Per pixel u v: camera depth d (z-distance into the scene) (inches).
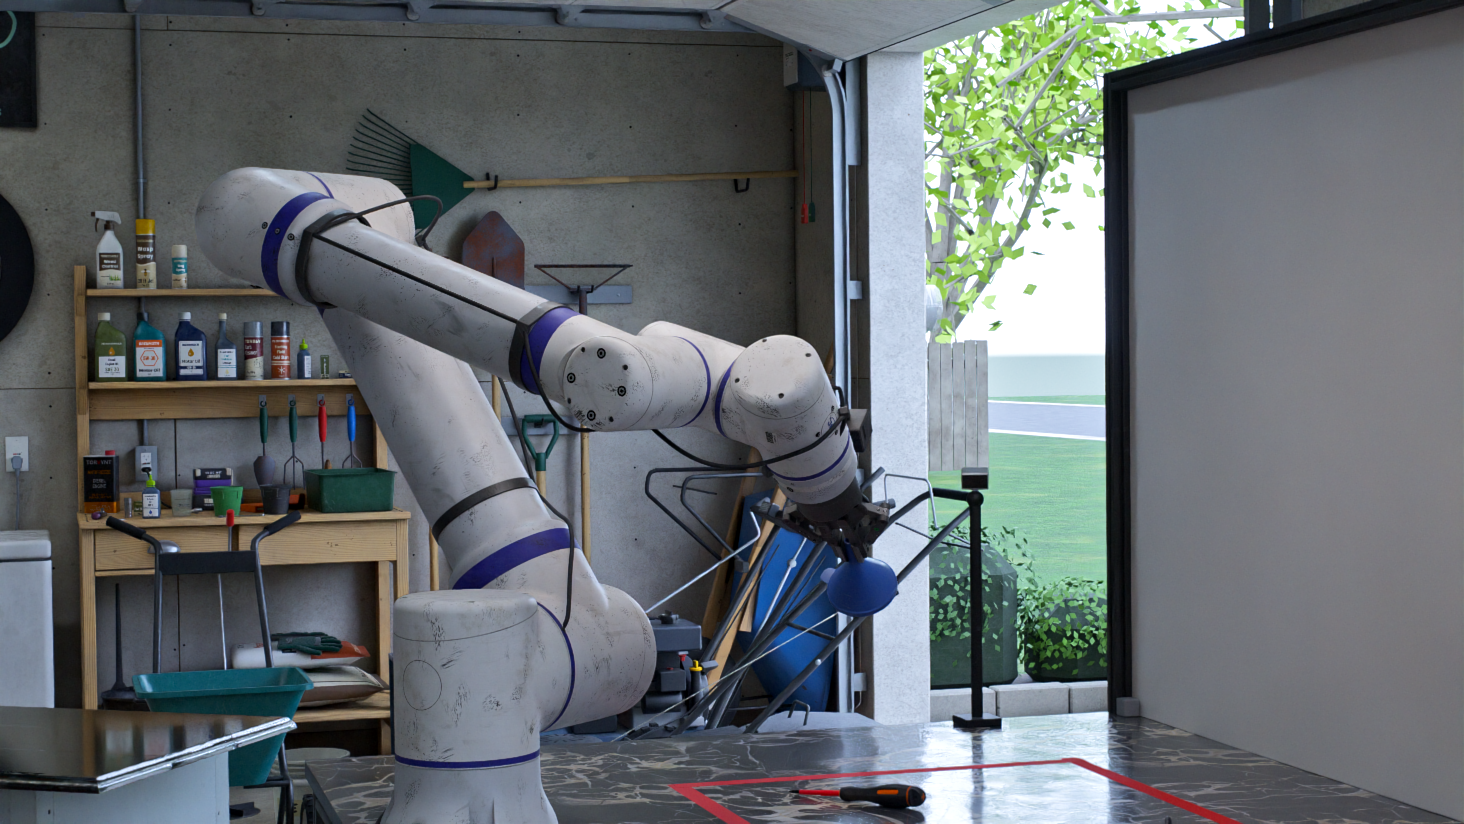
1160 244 141.05
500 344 98.21
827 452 99.12
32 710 171.48
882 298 310.35
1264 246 128.89
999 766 128.01
